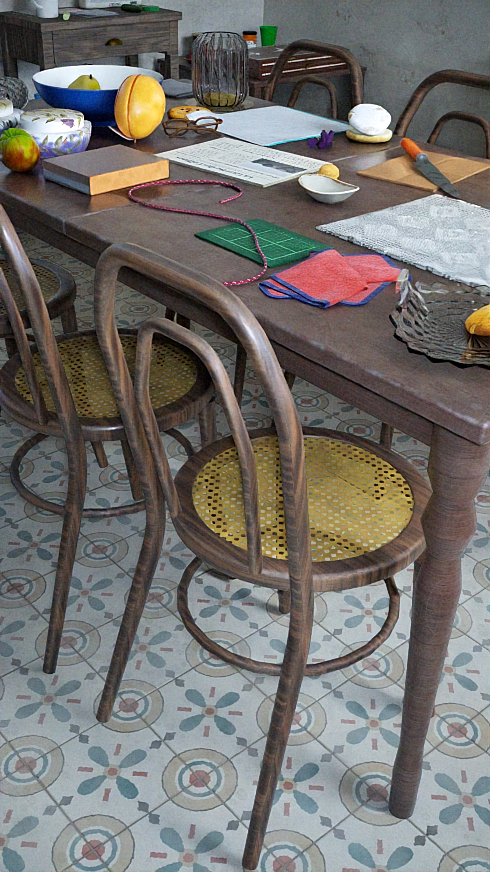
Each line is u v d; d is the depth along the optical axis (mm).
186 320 2827
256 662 1354
